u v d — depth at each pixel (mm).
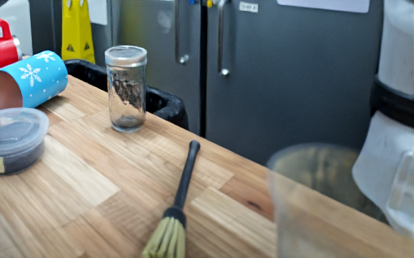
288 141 1313
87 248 357
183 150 517
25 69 631
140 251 351
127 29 1925
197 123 1636
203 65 1602
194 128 1654
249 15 1363
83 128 589
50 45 2679
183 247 326
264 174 458
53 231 380
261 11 1323
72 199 426
